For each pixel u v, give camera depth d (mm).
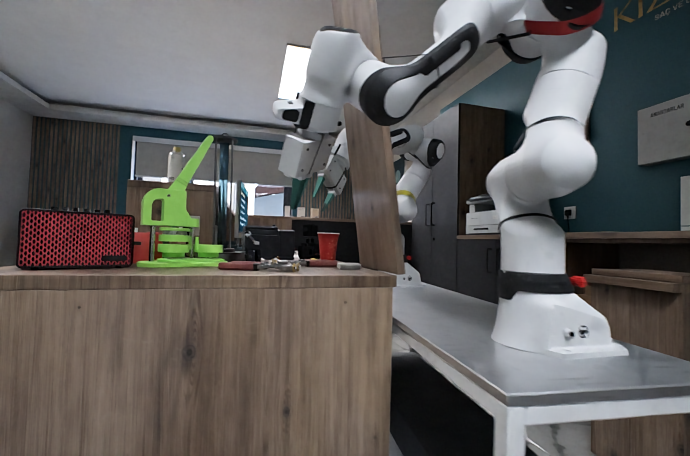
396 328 822
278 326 743
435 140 1465
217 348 709
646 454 1150
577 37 625
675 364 548
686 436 1058
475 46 614
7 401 614
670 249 1673
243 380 721
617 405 447
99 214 782
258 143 5850
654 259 1738
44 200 5014
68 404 638
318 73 591
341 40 569
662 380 478
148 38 3218
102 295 658
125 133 5323
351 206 6247
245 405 721
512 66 2793
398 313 887
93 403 649
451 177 2796
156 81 4104
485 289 2339
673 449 1078
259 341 732
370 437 790
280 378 741
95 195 5185
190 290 699
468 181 2731
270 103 4667
